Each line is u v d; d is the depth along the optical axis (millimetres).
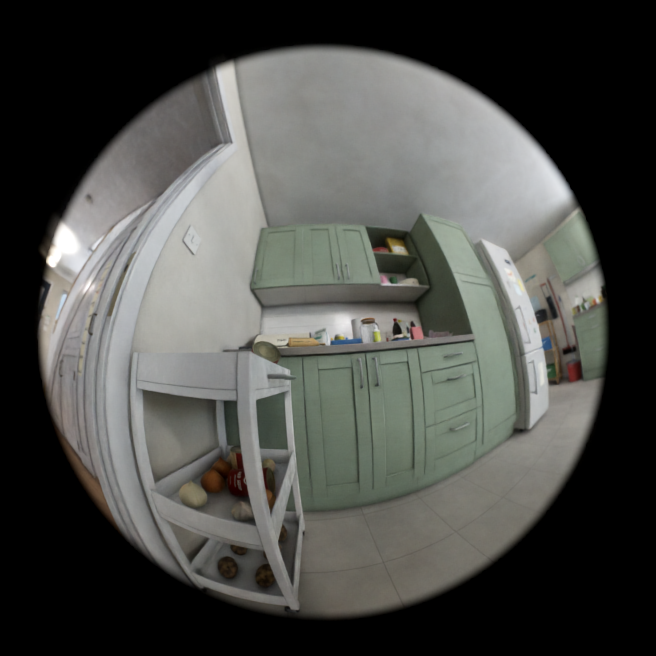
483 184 826
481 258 1127
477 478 499
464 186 943
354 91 366
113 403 159
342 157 913
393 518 461
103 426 120
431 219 1185
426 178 996
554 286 1031
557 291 985
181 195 332
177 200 322
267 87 299
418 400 730
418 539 286
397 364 787
